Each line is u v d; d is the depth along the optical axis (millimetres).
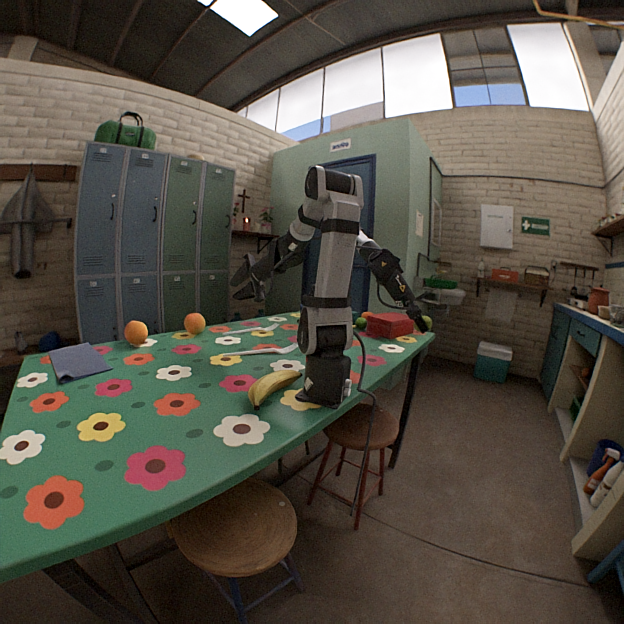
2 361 836
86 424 302
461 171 2469
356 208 410
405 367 2269
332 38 2821
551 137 1675
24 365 407
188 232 1718
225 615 406
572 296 1858
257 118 4629
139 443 300
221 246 1962
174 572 517
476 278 2382
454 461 1183
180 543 353
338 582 571
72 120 1064
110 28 1990
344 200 413
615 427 724
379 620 410
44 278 1218
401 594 498
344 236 418
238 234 2398
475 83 2849
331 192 412
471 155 2352
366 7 2066
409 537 746
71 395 363
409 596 484
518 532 625
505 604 342
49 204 1142
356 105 3220
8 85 547
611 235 1339
